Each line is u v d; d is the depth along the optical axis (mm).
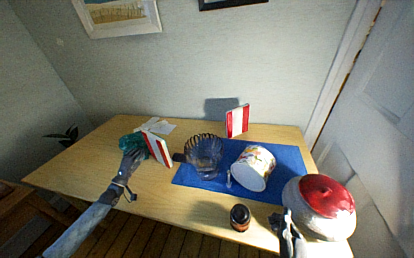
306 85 849
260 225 529
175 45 904
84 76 1248
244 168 589
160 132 1069
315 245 470
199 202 618
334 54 732
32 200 791
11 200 742
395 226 458
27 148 1167
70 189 730
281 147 833
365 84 660
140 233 1219
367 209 585
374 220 549
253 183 603
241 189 645
